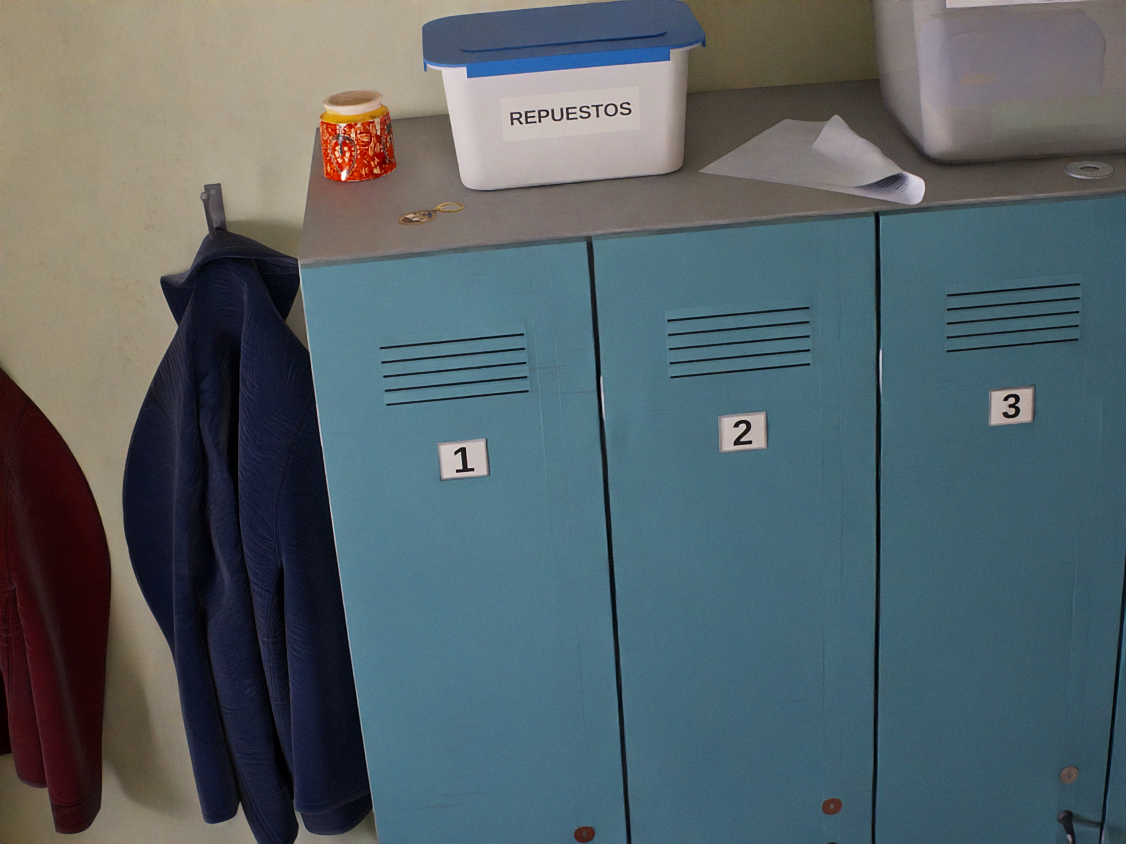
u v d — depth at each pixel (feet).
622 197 6.901
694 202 6.801
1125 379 6.931
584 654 7.244
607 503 7.052
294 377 8.197
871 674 7.381
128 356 8.365
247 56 7.850
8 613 8.358
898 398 6.895
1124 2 8.009
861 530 7.110
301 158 8.053
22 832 9.384
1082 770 7.665
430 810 7.495
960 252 6.676
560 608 7.153
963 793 7.661
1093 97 7.066
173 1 7.726
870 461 6.993
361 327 6.632
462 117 6.925
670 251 6.599
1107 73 7.988
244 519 8.295
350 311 6.604
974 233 6.649
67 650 8.774
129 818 9.387
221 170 8.047
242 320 8.212
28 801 9.307
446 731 7.345
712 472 6.964
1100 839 7.876
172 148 7.989
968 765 7.603
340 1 7.784
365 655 7.178
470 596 7.104
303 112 7.970
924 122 7.483
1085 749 7.621
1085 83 7.325
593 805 7.541
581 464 6.912
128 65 7.823
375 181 7.273
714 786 7.546
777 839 7.682
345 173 7.277
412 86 7.959
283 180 8.087
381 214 6.926
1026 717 7.528
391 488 6.897
